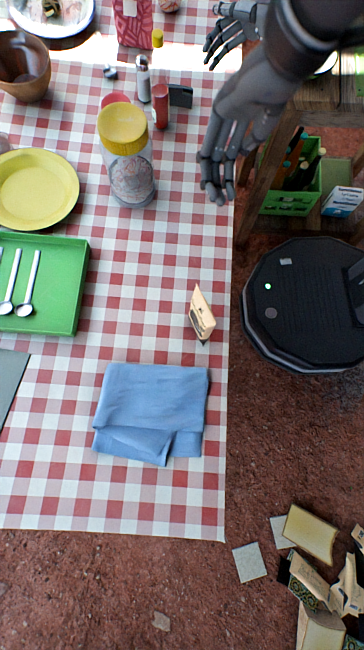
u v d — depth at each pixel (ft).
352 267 3.881
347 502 4.063
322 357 3.715
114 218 2.319
